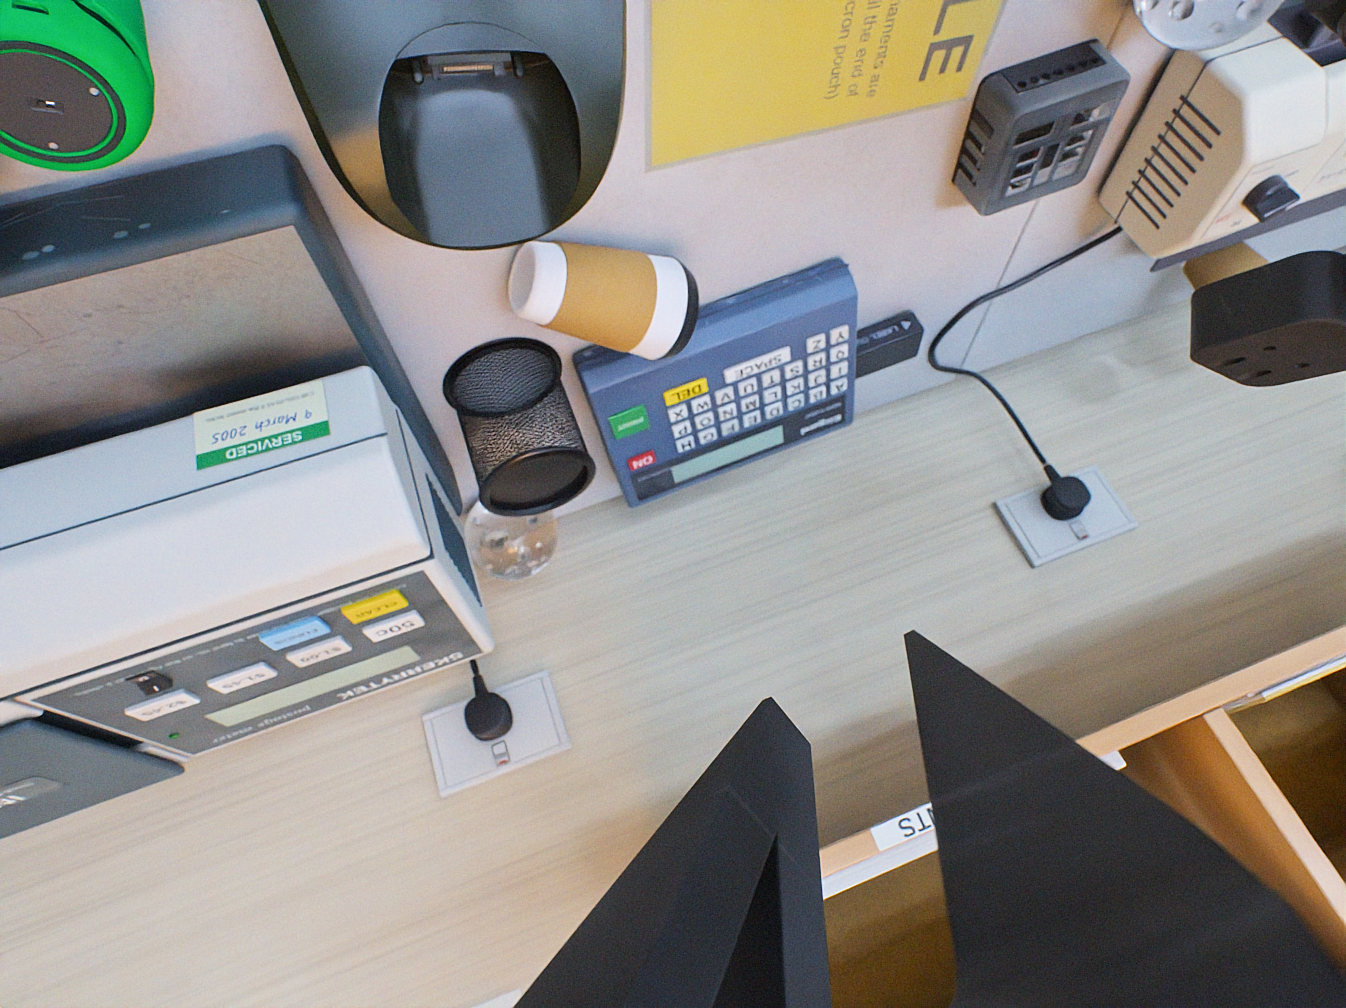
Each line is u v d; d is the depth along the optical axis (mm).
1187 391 844
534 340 544
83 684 388
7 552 355
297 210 342
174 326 365
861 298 645
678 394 590
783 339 587
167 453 380
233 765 695
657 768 684
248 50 332
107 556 359
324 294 380
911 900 626
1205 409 833
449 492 567
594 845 658
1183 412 832
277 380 415
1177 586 746
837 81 453
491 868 652
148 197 340
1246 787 389
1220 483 793
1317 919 374
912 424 834
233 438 383
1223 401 837
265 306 374
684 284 487
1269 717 681
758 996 89
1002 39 472
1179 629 727
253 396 419
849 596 750
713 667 723
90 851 666
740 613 745
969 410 840
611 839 660
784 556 770
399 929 633
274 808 678
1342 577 746
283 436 384
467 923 634
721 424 637
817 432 690
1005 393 848
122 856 664
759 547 775
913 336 674
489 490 509
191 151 358
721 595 754
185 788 687
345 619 429
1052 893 53
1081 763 63
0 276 321
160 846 666
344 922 637
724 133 455
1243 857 409
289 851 662
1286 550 759
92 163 274
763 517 790
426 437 512
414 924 635
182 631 380
